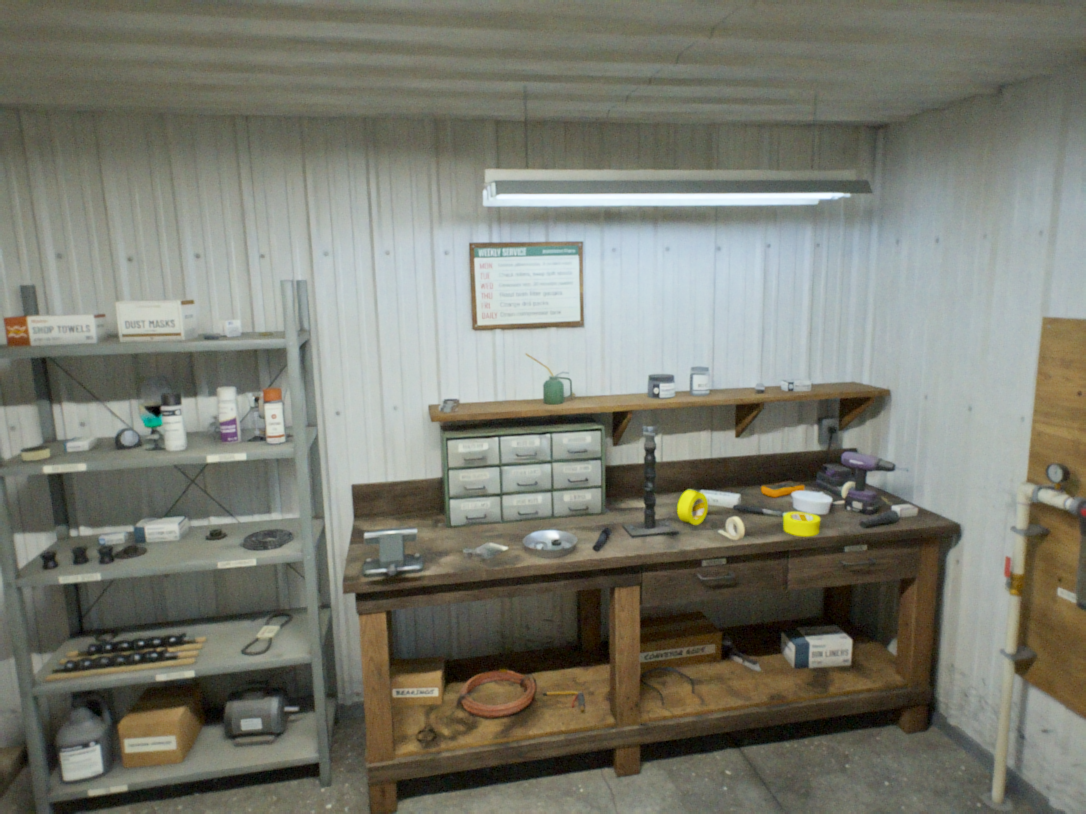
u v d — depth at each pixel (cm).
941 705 294.6
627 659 261.6
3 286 259.7
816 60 211.0
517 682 291.1
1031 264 241.9
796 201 263.6
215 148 265.4
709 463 319.4
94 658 251.7
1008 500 256.2
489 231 288.3
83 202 260.2
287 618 287.3
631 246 300.9
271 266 275.5
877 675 293.5
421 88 232.3
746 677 293.7
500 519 282.9
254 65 204.0
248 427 283.5
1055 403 231.4
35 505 273.7
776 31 184.4
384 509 295.1
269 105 248.1
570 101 245.8
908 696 286.8
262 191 270.7
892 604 320.2
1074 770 237.4
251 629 279.1
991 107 254.6
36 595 279.4
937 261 280.4
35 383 261.7
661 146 294.4
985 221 259.5
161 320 240.5
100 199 261.2
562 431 302.0
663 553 251.8
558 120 284.0
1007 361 253.3
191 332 248.9
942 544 288.8
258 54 194.5
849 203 316.1
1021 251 245.4
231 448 248.5
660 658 299.0
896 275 306.4
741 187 227.7
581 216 294.9
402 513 296.8
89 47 187.0
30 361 265.6
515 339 297.7
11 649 280.6
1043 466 237.0
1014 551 238.2
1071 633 230.7
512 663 307.8
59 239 260.8
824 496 287.6
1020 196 244.8
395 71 211.3
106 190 259.4
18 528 273.2
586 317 301.9
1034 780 252.7
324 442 290.0
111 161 259.4
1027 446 245.1
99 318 242.5
